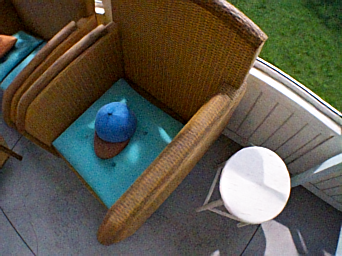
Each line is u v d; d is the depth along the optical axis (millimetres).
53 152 1009
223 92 638
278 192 655
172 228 1023
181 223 1035
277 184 669
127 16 738
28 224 1000
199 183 1135
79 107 964
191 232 1009
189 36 611
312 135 737
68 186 1132
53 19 1050
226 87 642
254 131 1032
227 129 1191
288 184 665
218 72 639
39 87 692
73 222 1030
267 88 708
